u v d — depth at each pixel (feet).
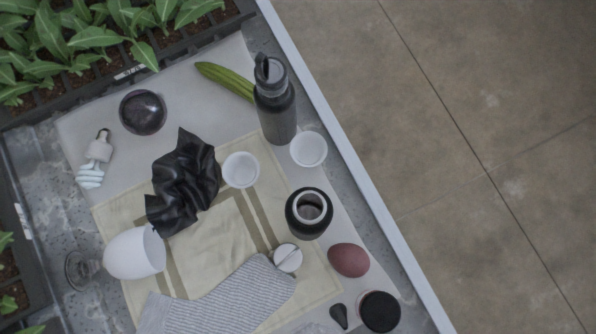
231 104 2.618
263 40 2.720
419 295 2.276
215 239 2.424
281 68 1.791
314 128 2.579
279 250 2.316
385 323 2.067
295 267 2.294
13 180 2.541
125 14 2.270
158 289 2.361
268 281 2.335
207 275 2.378
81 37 2.173
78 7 2.335
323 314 2.328
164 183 2.301
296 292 2.353
